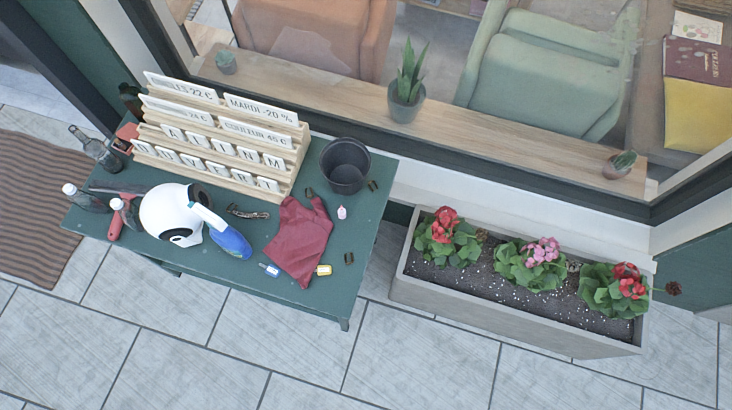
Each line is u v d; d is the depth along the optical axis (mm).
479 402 1863
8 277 2022
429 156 1747
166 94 1356
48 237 2086
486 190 1786
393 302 2007
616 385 1894
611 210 1691
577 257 1636
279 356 1916
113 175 1381
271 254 1295
